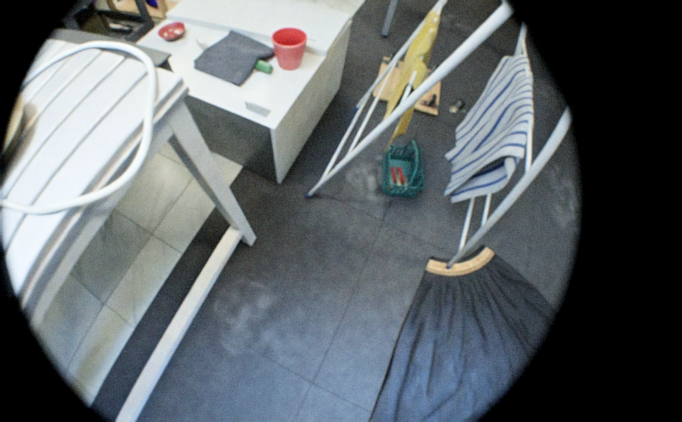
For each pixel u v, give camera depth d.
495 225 0.948
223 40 0.839
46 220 0.209
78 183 0.224
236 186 1.029
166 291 0.865
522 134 0.462
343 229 0.952
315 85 0.863
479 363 0.742
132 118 0.254
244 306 0.846
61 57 0.303
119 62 0.297
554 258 0.883
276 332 0.812
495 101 0.644
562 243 0.906
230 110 0.727
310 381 0.752
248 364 0.773
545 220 0.951
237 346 0.795
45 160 0.236
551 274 0.857
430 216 0.968
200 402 0.724
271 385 0.747
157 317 0.829
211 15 0.893
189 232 0.953
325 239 0.937
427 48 0.529
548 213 0.964
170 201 1.005
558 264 0.871
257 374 0.761
